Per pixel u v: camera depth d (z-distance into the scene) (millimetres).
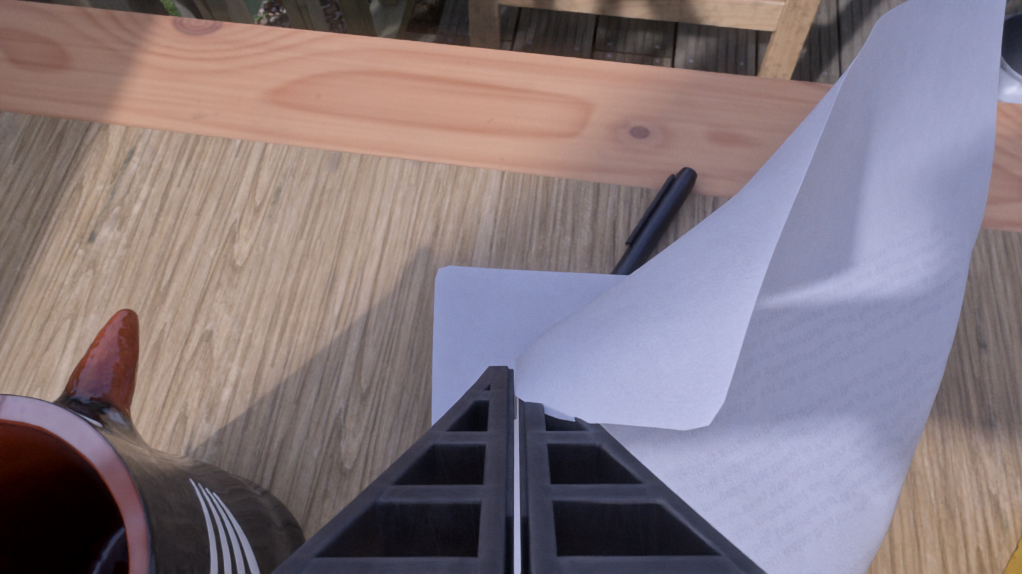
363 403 243
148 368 251
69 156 291
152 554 130
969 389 239
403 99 300
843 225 195
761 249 112
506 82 302
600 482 110
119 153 291
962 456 230
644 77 301
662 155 284
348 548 89
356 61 309
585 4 1011
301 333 255
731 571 80
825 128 167
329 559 82
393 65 308
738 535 177
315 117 297
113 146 292
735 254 116
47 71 312
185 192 282
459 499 94
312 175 283
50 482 182
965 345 246
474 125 293
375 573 80
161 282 265
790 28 990
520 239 268
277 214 276
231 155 289
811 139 127
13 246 273
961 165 221
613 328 124
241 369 250
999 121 286
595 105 295
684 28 1253
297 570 80
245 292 262
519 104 297
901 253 210
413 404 243
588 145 287
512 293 238
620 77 301
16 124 299
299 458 236
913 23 179
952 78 206
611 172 281
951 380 241
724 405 184
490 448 106
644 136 288
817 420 195
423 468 106
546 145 288
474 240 269
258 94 303
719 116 291
